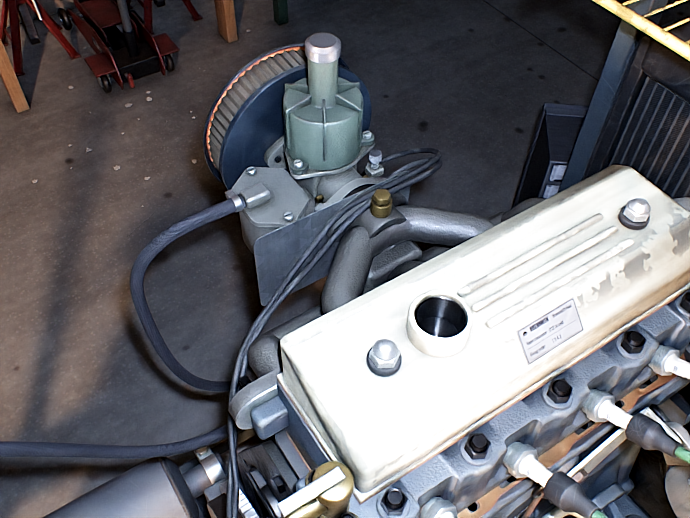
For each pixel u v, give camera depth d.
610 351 0.491
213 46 2.153
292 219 0.590
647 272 0.474
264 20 2.253
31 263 1.587
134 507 0.758
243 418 0.483
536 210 0.496
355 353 0.413
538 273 0.452
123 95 1.987
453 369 0.411
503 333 0.426
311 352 0.413
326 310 0.536
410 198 1.749
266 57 0.622
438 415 0.408
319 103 0.571
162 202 1.720
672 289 0.504
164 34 2.031
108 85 1.958
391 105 1.986
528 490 0.519
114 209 1.701
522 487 0.491
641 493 0.708
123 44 2.011
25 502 1.239
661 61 0.725
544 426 0.460
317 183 0.619
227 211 0.583
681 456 0.437
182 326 1.487
